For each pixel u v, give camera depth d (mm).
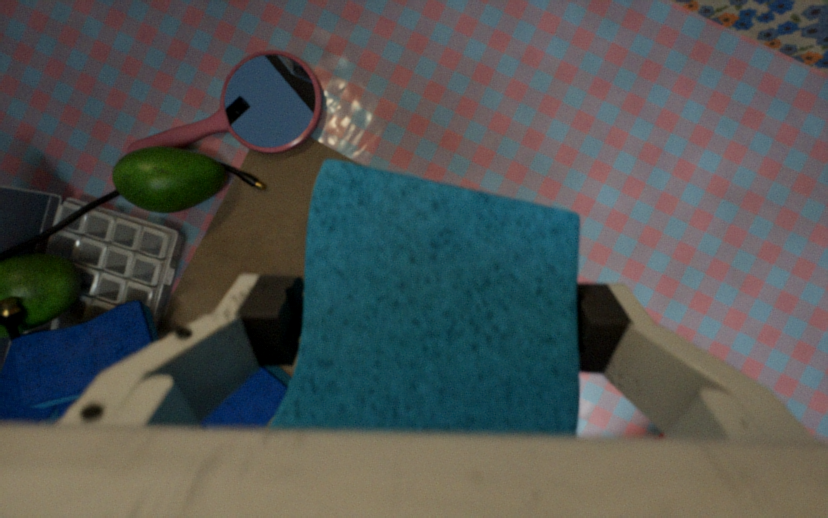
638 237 396
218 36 408
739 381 65
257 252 409
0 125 417
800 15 346
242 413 384
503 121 399
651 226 396
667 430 77
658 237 396
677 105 393
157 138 400
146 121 412
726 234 394
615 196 397
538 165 399
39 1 414
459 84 400
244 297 83
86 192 415
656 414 78
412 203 84
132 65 412
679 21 392
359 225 84
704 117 393
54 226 366
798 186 391
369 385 81
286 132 394
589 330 80
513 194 400
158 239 406
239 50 408
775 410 60
